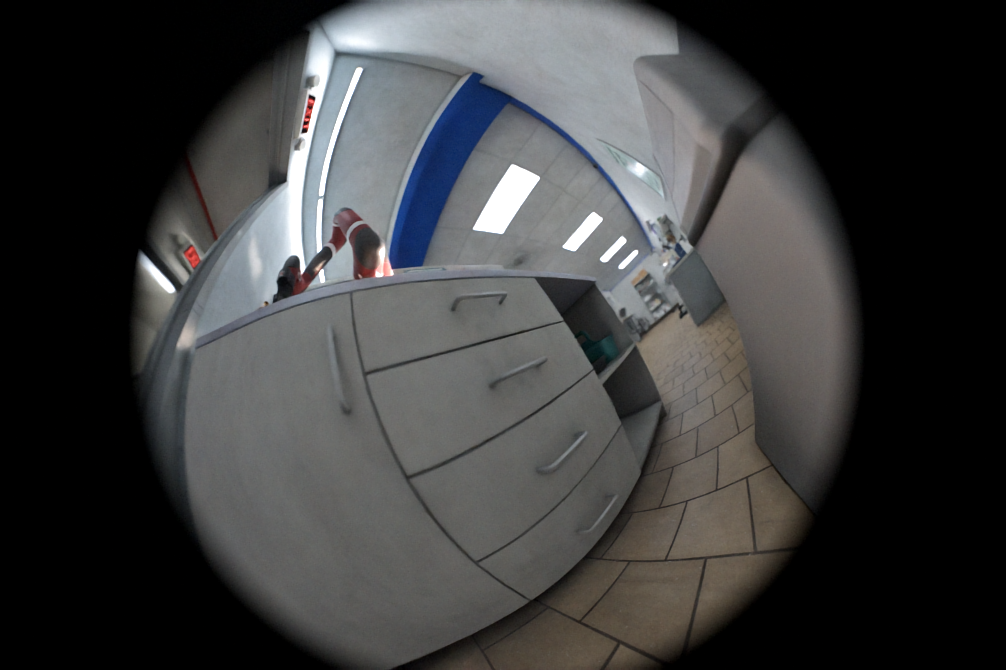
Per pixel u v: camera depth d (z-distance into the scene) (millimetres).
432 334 365
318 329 248
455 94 463
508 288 548
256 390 113
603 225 3948
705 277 1204
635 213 3369
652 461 512
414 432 261
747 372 252
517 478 288
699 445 324
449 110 621
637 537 192
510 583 129
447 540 173
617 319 951
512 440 326
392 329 329
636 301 6401
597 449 398
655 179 804
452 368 349
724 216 69
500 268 1632
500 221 2762
